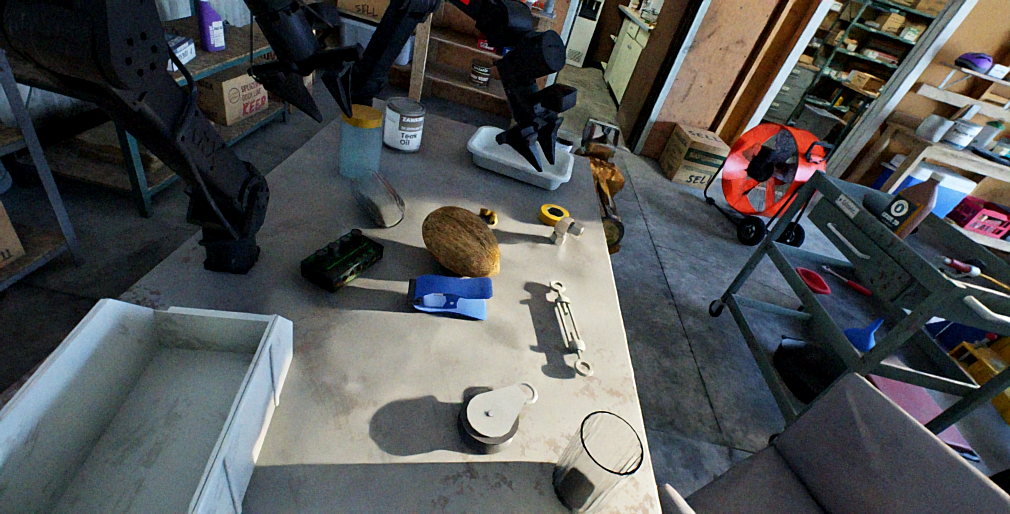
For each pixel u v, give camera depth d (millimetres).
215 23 2052
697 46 3462
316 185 822
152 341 469
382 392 516
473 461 478
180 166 469
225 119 2298
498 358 602
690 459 1547
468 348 602
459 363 578
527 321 674
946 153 3317
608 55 6606
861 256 1461
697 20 3356
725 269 2710
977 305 1165
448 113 3629
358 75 1013
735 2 3273
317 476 427
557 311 711
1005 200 4080
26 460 320
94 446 396
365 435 471
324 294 614
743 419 1761
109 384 405
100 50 309
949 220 3746
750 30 3369
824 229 1680
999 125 3403
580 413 564
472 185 977
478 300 673
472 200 925
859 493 905
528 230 886
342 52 574
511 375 584
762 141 3320
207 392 460
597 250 892
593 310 736
